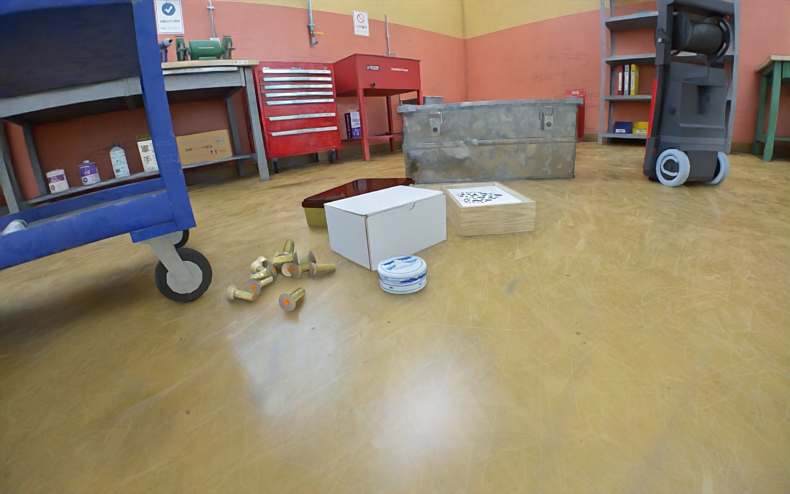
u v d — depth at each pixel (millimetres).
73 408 267
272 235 840
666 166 1027
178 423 265
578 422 238
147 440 242
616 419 232
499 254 596
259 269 579
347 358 354
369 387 309
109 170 1889
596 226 692
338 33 2846
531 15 3281
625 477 182
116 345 387
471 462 220
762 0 1583
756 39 1744
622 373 280
